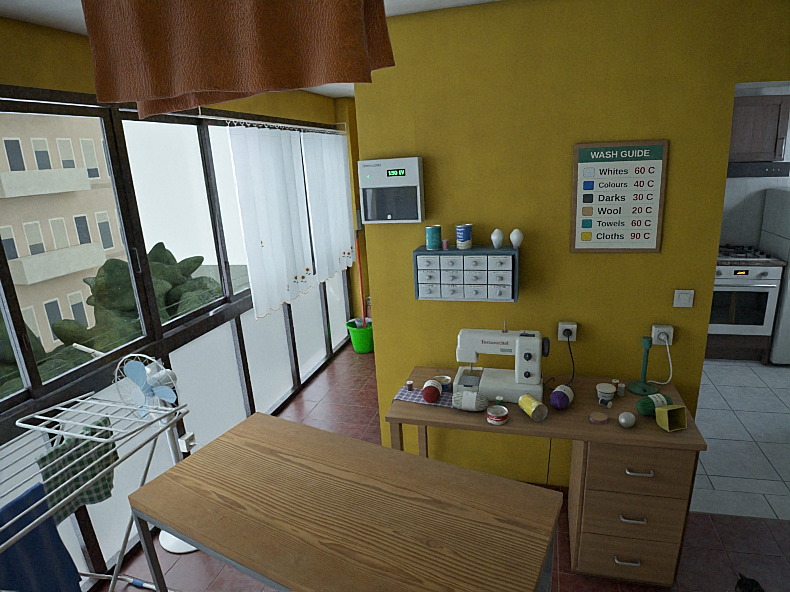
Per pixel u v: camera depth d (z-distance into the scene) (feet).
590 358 7.362
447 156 7.107
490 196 7.096
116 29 1.560
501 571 3.061
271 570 3.188
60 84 6.092
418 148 7.195
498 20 6.378
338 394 12.539
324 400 12.256
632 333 7.069
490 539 3.339
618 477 5.857
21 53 5.554
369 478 4.097
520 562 3.121
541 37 6.290
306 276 12.509
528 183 6.888
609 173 6.499
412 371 7.879
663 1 5.766
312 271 12.566
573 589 6.372
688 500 5.742
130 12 1.496
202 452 4.608
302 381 13.095
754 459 8.723
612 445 5.759
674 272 6.657
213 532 3.543
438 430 8.521
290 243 11.362
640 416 6.080
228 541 3.448
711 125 6.010
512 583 2.963
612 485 5.911
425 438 8.228
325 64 1.373
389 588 2.987
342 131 14.308
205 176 9.292
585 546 6.277
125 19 1.517
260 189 10.110
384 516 3.633
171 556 7.346
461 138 6.974
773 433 9.465
